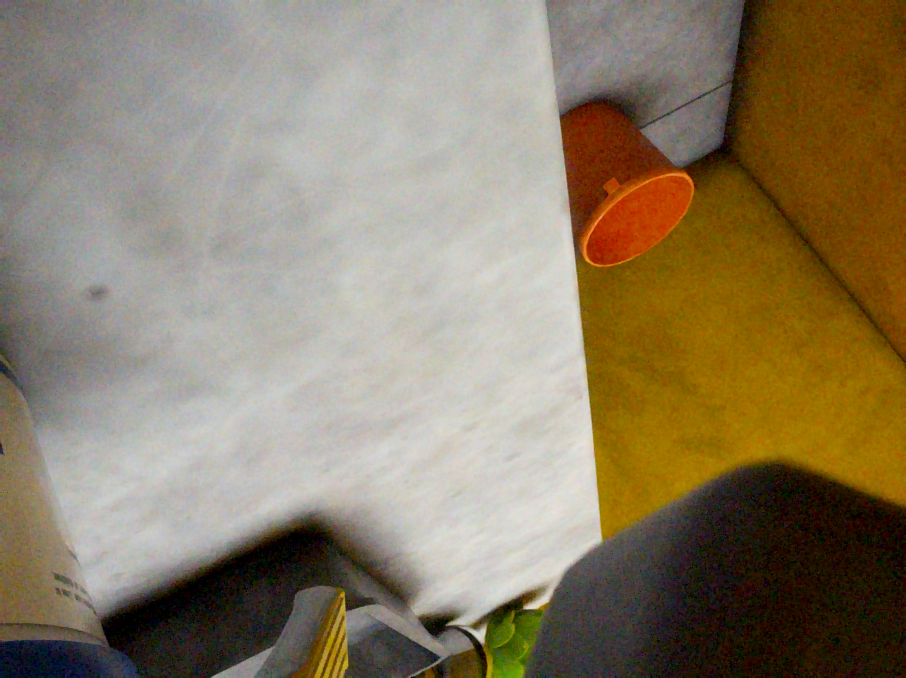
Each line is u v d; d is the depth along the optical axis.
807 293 1.830
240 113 0.171
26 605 0.142
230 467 0.299
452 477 0.424
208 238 0.197
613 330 1.880
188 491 0.299
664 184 1.702
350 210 0.214
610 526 1.689
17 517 0.155
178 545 0.334
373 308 0.258
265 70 0.165
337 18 0.163
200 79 0.159
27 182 0.157
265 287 0.223
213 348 0.234
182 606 0.367
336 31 0.165
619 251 1.739
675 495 1.692
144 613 0.369
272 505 0.346
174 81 0.156
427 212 0.231
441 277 0.262
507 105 0.210
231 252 0.205
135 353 0.219
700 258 1.918
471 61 0.191
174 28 0.146
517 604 0.854
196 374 0.241
